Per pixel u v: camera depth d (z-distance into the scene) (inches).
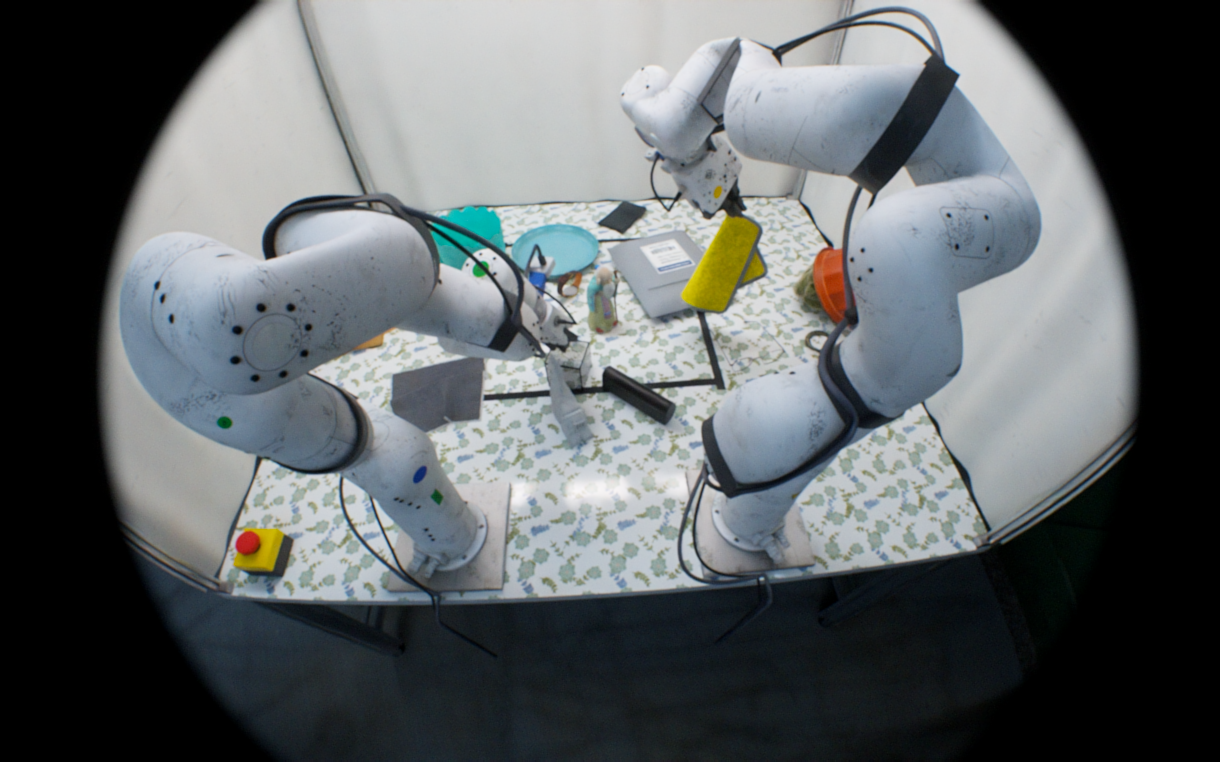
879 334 12.12
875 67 11.91
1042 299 24.67
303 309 10.48
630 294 45.41
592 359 39.81
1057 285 23.30
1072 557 42.86
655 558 28.83
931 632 50.59
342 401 16.60
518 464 33.21
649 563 28.63
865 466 32.88
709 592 54.88
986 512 29.81
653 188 27.36
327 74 41.53
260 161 34.02
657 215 54.81
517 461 33.37
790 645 50.67
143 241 22.65
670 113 19.94
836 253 39.52
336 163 45.79
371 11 38.43
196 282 9.00
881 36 36.72
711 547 28.75
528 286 26.18
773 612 53.16
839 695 46.91
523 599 27.65
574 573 28.25
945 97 11.70
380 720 45.23
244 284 9.25
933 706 45.14
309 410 14.62
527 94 46.78
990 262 11.23
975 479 31.28
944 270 10.34
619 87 46.62
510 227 53.32
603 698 47.51
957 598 52.97
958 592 53.45
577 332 41.98
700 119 20.11
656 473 32.70
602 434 34.83
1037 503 24.20
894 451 33.65
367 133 48.13
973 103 27.86
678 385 37.89
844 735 44.19
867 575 55.58
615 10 40.81
